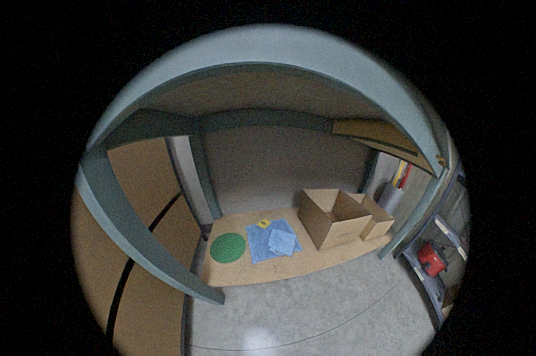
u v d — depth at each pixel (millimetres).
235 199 739
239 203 766
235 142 496
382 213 568
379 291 455
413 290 349
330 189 638
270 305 494
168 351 137
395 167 699
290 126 433
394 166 690
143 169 229
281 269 460
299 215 697
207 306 460
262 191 736
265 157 586
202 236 778
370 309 389
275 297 528
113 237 79
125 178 156
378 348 192
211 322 397
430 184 204
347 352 245
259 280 422
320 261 480
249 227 656
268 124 415
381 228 495
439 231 292
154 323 163
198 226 701
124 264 143
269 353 301
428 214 416
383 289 455
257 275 439
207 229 865
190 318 387
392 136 161
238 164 585
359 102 144
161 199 351
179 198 493
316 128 445
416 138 64
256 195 749
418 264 384
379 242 534
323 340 328
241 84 140
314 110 330
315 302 491
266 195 763
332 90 135
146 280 212
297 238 592
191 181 581
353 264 643
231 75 97
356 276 572
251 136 490
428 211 412
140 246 126
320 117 401
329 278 591
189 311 416
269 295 536
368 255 681
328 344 306
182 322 296
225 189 675
